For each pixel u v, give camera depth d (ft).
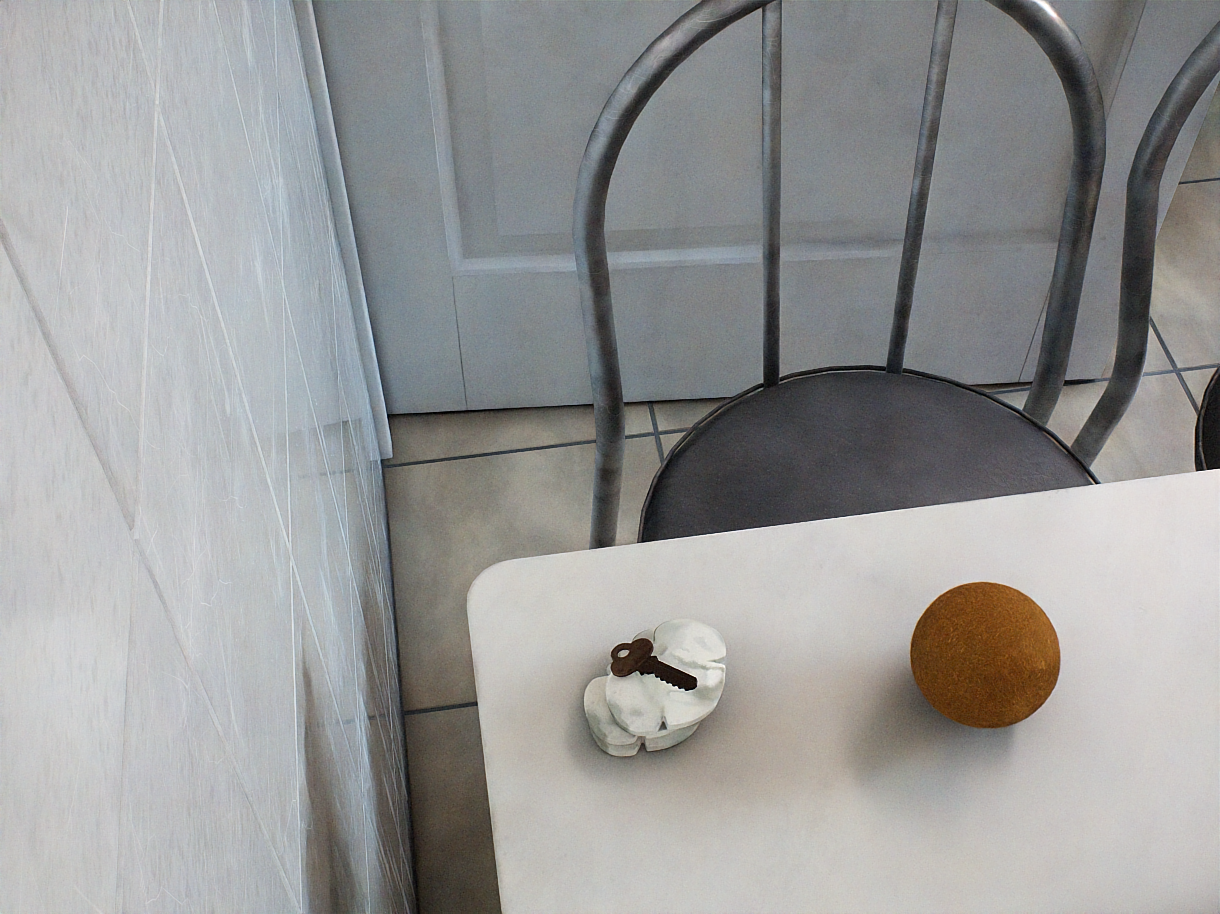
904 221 5.338
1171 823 2.305
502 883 2.242
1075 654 2.490
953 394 4.028
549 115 4.842
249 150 2.758
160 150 1.830
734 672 2.465
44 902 1.024
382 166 4.945
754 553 2.612
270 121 3.178
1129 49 4.783
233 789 1.787
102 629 1.268
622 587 2.567
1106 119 5.006
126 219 1.569
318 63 4.365
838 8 4.595
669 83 4.775
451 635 5.355
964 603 2.300
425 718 5.150
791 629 2.517
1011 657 2.248
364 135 4.837
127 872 1.252
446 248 5.258
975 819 2.307
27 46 1.253
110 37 1.601
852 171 5.125
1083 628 2.521
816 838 2.287
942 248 5.445
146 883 1.312
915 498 3.785
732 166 5.069
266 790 2.036
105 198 1.481
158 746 1.422
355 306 5.168
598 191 3.657
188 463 1.759
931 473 3.836
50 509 1.155
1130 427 5.967
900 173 5.148
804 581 2.577
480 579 2.576
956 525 2.652
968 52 4.761
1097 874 2.253
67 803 1.105
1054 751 2.379
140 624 1.409
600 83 4.756
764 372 4.059
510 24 4.557
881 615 2.535
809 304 5.619
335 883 2.689
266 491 2.409
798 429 3.937
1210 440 3.969
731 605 2.546
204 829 1.589
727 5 3.382
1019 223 5.402
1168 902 2.227
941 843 2.283
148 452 1.543
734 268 5.439
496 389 5.878
